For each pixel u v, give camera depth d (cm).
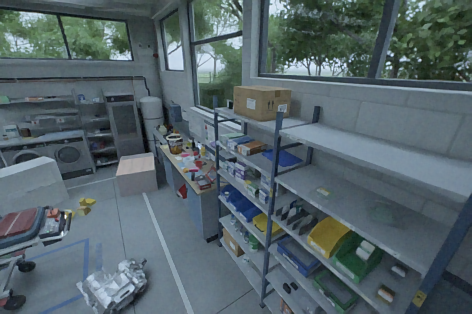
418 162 85.9
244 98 158.3
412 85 109.2
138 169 372.8
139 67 479.7
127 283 197.9
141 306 201.4
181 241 276.5
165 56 470.6
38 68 388.9
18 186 300.9
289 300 162.4
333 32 644.7
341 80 140.5
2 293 188.5
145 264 244.1
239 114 169.8
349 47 903.5
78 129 440.2
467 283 100.1
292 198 175.3
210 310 198.5
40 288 217.0
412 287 104.8
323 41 720.6
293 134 120.7
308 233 138.4
